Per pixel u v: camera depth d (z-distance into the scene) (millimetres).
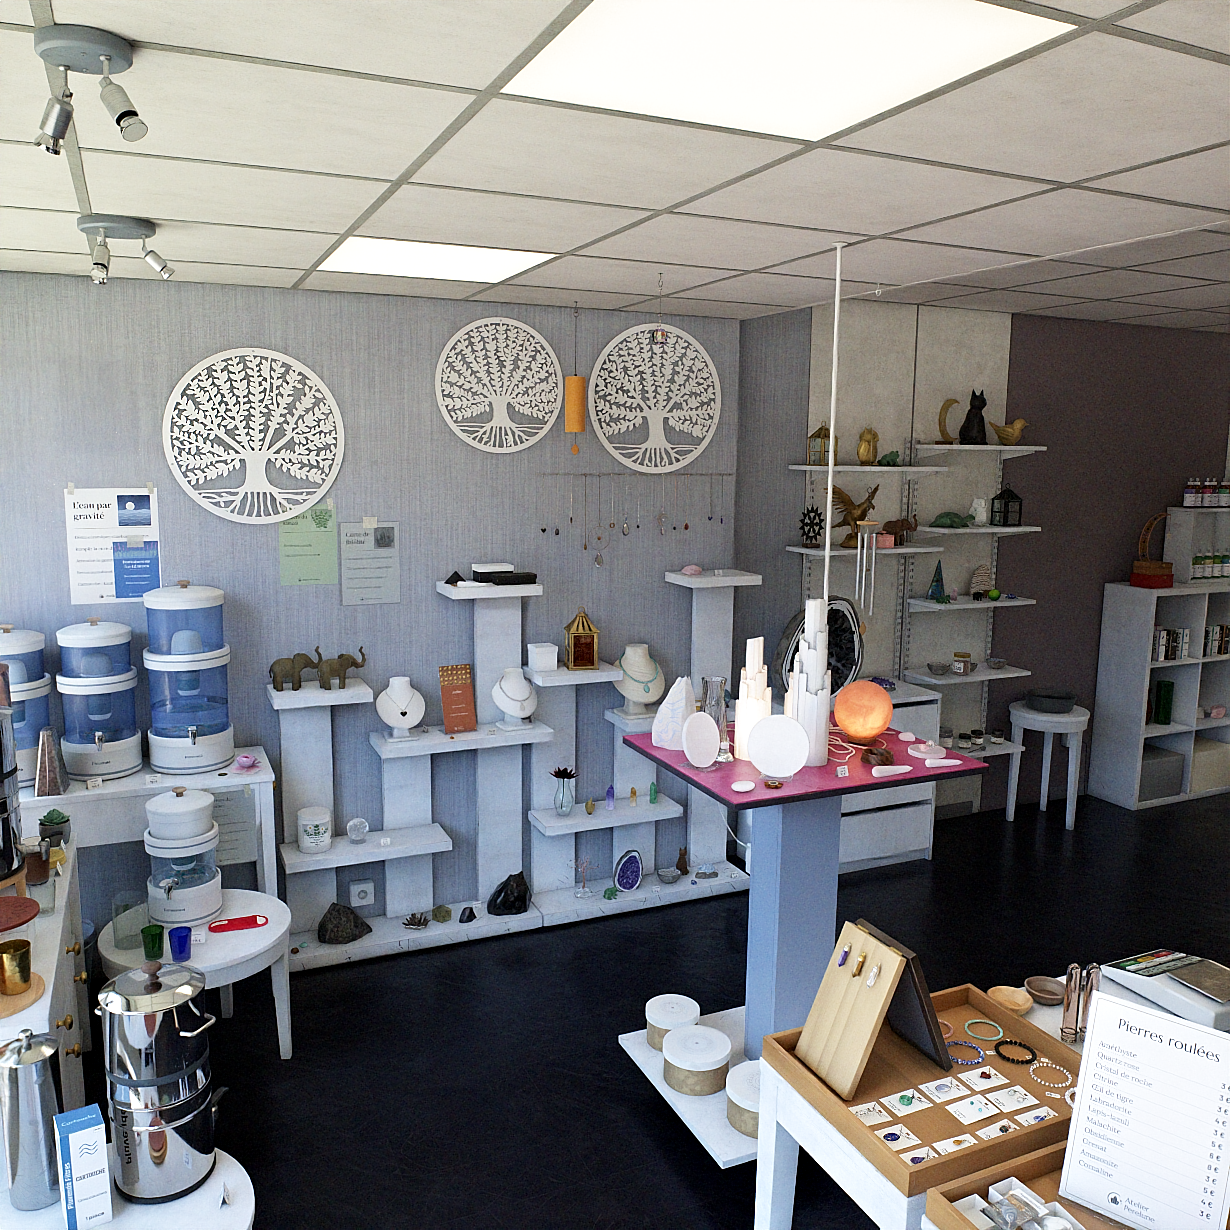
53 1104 1947
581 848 4369
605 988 3637
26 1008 2130
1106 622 5601
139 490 3494
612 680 4049
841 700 2895
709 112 1673
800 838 2817
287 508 3688
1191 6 1235
